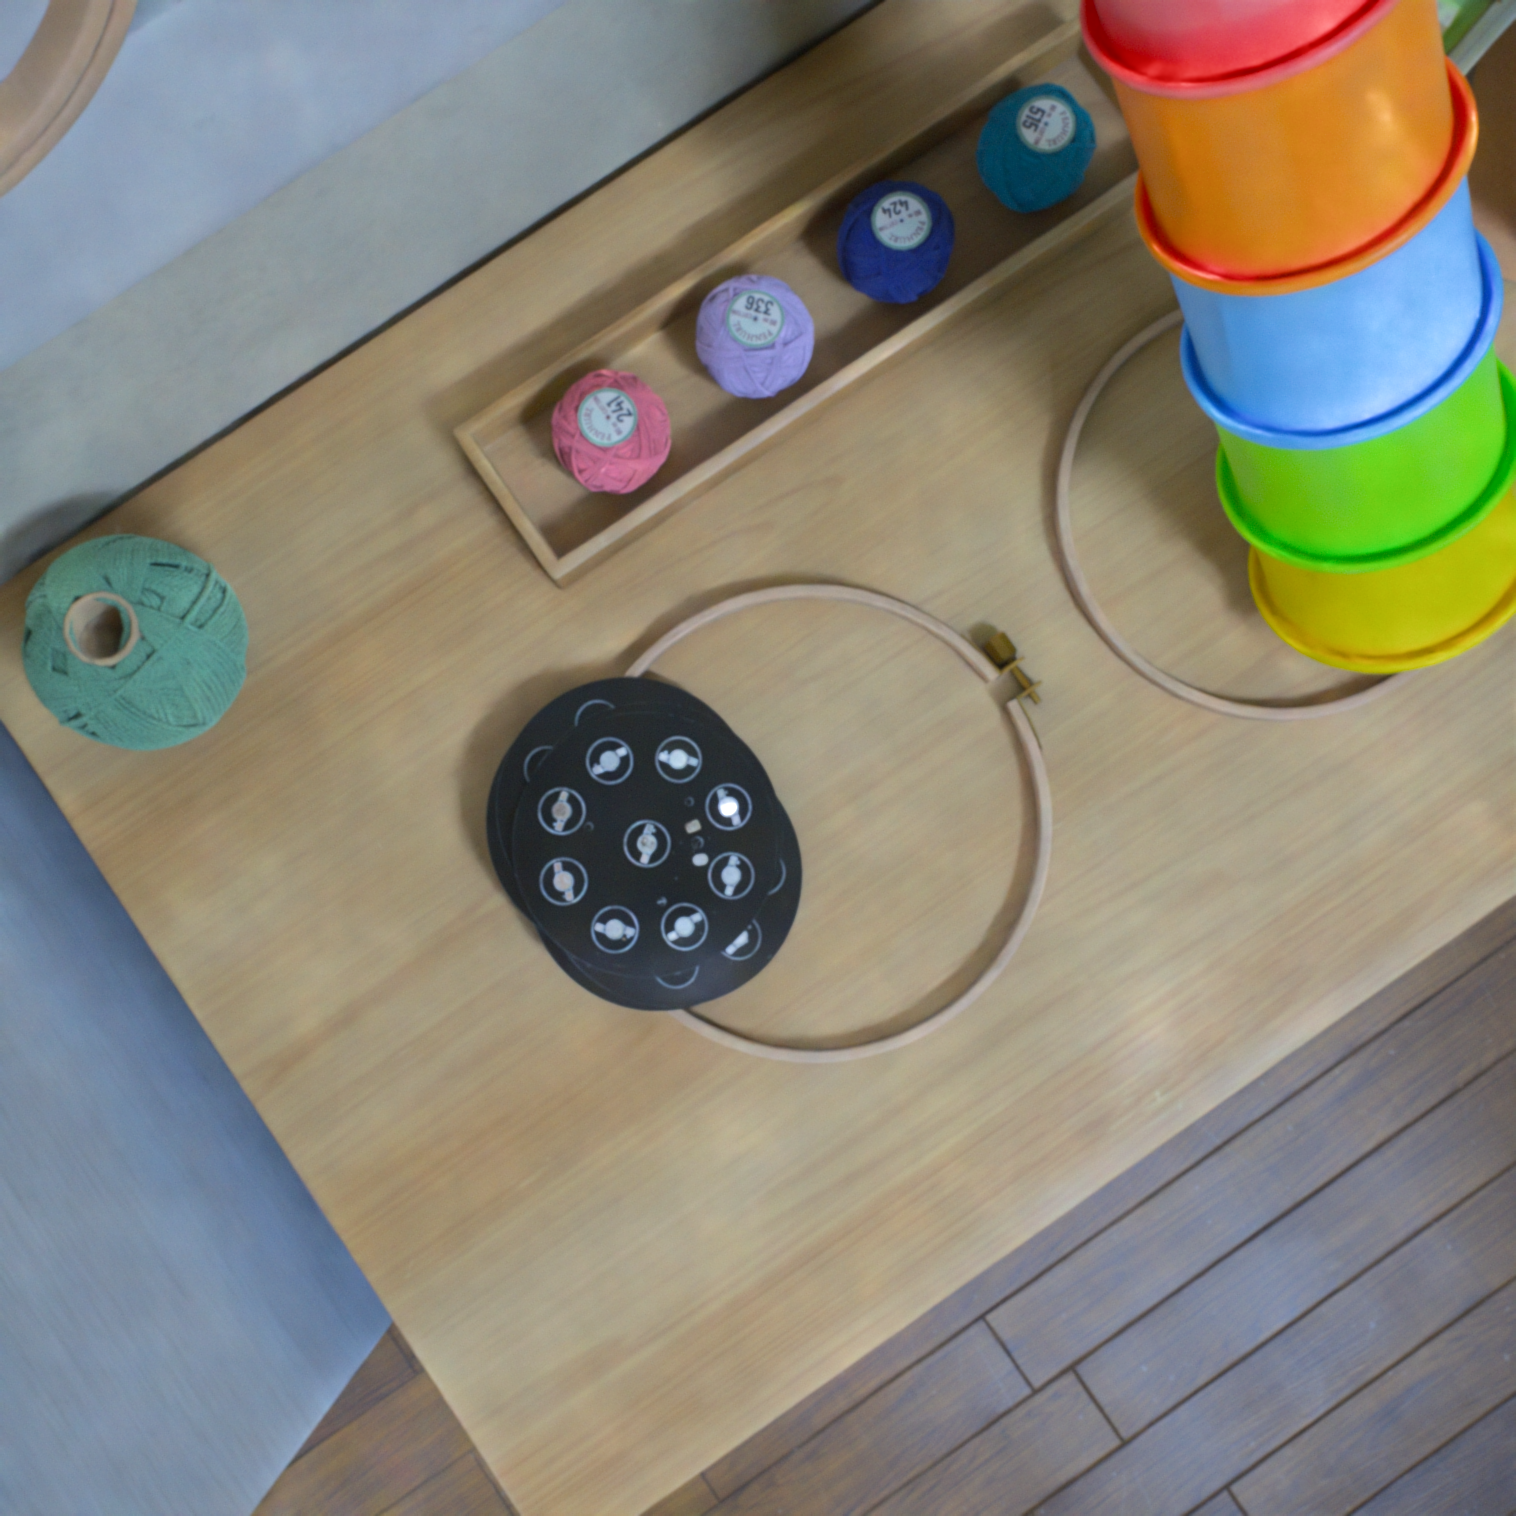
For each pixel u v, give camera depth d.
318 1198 0.582
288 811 0.592
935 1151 0.582
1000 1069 0.585
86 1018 0.603
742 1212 0.580
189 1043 0.683
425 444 0.604
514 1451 0.573
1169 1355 1.375
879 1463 1.367
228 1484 0.486
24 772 0.706
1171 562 0.600
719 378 0.578
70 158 0.387
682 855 0.575
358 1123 0.583
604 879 0.570
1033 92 0.573
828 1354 0.576
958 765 0.594
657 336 0.603
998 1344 1.375
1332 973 0.588
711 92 0.613
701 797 0.579
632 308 0.608
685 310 0.601
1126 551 0.601
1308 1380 1.373
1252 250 0.391
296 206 0.504
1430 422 0.448
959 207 0.607
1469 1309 1.378
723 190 0.612
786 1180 0.581
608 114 0.577
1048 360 0.607
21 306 0.429
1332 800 0.593
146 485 0.616
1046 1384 1.372
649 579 0.600
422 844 0.591
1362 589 0.517
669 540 0.601
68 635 0.528
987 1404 1.371
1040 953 0.588
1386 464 0.459
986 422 0.605
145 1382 0.479
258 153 0.433
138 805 0.592
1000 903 0.590
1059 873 0.591
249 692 0.596
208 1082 0.675
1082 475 0.603
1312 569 0.506
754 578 0.600
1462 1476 1.366
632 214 0.611
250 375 0.587
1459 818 0.592
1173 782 0.593
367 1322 0.670
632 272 0.609
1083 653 0.597
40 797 0.705
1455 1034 1.397
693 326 0.603
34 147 0.261
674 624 0.598
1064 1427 1.369
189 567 0.550
